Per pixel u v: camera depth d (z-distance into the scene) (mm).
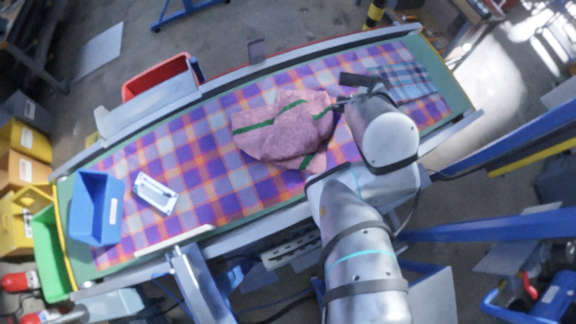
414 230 800
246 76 725
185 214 604
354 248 286
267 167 644
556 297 834
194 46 1755
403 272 1281
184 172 637
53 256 762
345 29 1823
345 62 750
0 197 928
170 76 1030
